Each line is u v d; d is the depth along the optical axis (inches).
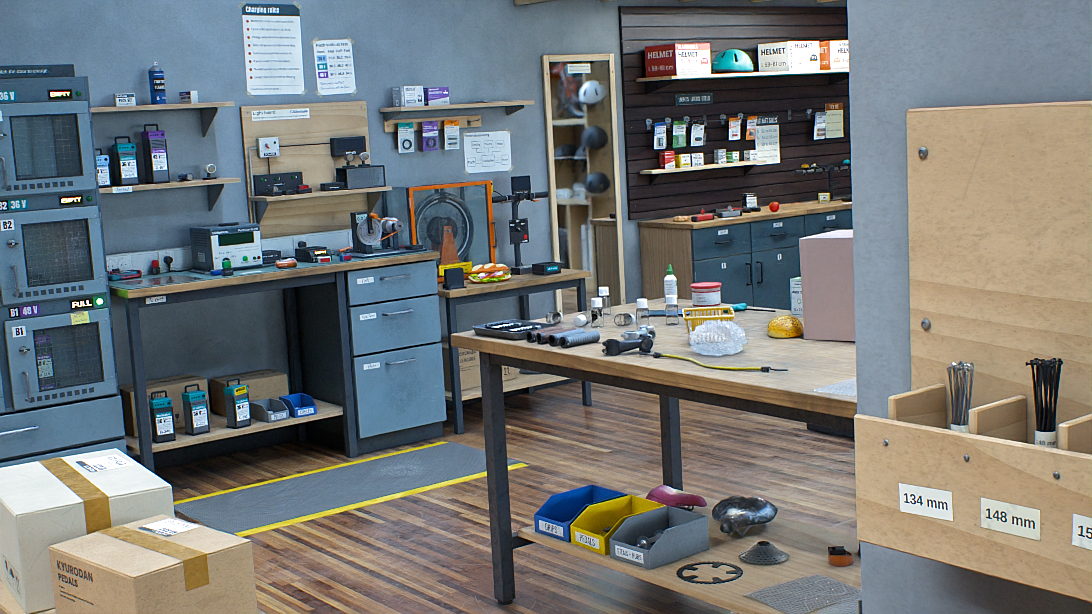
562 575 178.95
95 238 219.09
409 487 225.51
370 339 247.76
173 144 245.40
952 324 49.86
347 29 264.87
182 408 239.96
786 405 123.67
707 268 304.28
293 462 247.13
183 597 94.37
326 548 195.92
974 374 49.39
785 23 337.34
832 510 200.50
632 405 278.65
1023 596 49.71
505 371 274.63
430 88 271.54
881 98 51.84
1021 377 47.87
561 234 300.04
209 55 248.22
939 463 47.05
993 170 47.69
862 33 52.15
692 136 316.41
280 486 230.67
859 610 55.94
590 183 303.90
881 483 49.18
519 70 290.51
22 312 213.78
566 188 299.89
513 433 260.04
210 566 95.82
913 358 51.45
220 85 249.95
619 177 308.38
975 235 48.60
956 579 51.98
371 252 252.47
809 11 342.24
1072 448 43.67
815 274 146.62
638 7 308.11
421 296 259.70
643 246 314.09
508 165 290.62
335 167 264.63
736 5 327.88
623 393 290.86
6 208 211.09
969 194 48.58
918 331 51.10
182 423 240.17
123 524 106.85
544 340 154.56
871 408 54.16
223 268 230.53
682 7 316.20
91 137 218.23
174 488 233.68
